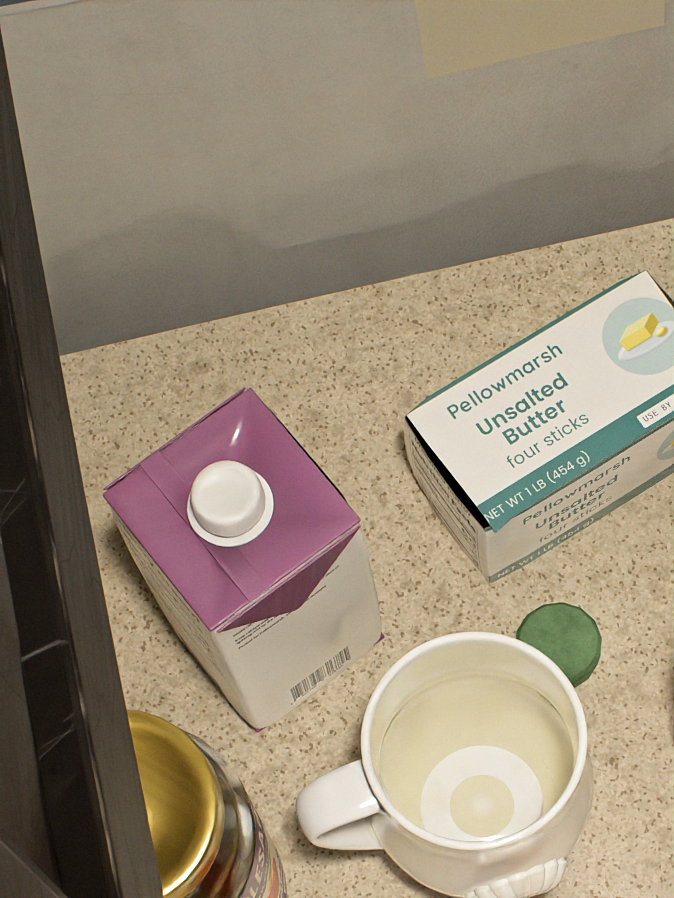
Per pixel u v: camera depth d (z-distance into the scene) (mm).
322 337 986
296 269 1067
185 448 821
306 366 981
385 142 978
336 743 930
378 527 959
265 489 815
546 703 886
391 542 956
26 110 886
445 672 855
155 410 975
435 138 985
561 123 999
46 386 420
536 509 898
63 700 369
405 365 981
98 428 973
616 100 992
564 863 864
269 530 812
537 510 900
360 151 980
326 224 1034
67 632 377
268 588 804
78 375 981
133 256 1017
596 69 963
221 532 804
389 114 957
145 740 764
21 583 372
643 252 998
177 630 910
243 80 905
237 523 799
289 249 1047
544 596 949
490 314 989
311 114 942
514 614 947
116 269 1024
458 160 1008
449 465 896
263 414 825
